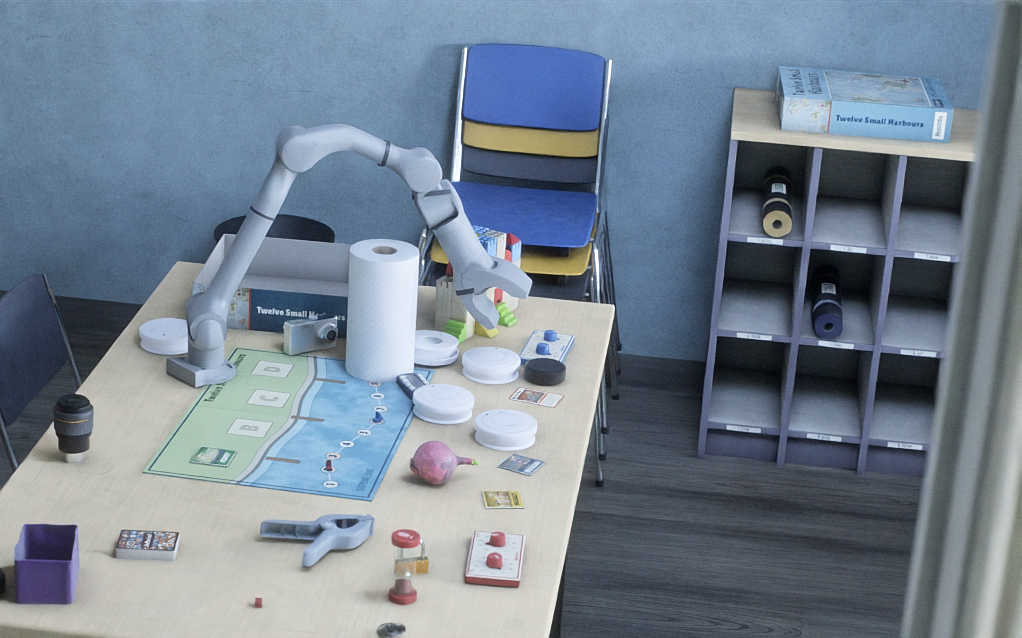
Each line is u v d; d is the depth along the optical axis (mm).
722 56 5548
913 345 5378
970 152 5152
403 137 5730
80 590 3177
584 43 5578
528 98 5571
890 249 5264
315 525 3342
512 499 3535
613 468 5442
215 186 5845
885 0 5446
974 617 1153
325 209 5832
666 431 5670
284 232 5810
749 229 5342
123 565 3254
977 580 1146
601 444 5308
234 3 5651
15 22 5741
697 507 5266
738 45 5532
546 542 3407
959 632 1178
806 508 5298
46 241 5964
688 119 5620
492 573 3268
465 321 4151
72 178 5886
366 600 3201
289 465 3601
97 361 5868
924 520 1246
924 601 1260
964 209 5484
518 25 5582
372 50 5653
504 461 3666
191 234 5905
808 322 5480
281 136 3806
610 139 5665
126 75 5759
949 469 1228
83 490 3476
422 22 5609
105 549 3298
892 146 5167
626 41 5563
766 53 5531
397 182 5779
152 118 5795
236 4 5651
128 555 3271
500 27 5589
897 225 5240
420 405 3798
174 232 5909
